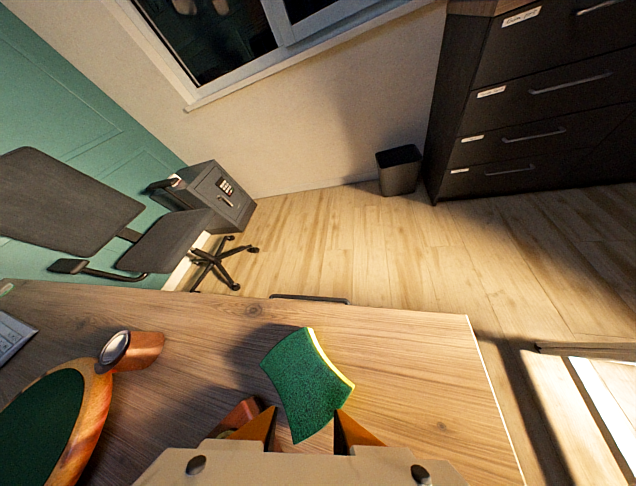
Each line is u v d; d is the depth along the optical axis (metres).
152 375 0.263
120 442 0.220
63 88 0.995
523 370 0.602
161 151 1.427
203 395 0.224
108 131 1.150
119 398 0.257
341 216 1.341
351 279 1.001
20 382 0.340
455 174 0.891
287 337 0.211
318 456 0.068
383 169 1.091
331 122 1.137
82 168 1.033
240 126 1.235
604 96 0.571
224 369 0.236
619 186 0.864
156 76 1.033
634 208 0.789
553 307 0.674
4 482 0.199
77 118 1.033
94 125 1.094
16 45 0.868
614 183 0.879
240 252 1.450
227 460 0.064
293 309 0.258
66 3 0.821
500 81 0.571
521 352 0.629
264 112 1.134
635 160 0.729
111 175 1.144
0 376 0.369
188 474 0.058
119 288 0.433
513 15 0.458
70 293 0.494
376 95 0.982
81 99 1.049
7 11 0.858
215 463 0.063
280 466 0.063
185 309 0.323
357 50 0.837
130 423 0.231
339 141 1.241
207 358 0.252
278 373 0.190
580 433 0.499
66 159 0.978
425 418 0.156
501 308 0.720
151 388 0.251
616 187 0.865
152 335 0.286
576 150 0.723
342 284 0.999
